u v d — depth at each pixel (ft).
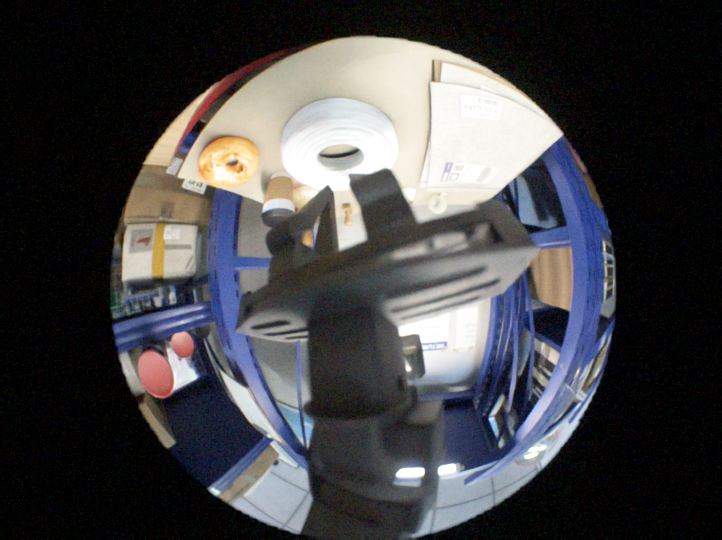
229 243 0.745
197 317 0.741
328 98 0.242
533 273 1.055
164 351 0.345
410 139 0.520
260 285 2.565
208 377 1.810
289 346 2.551
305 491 1.429
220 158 0.280
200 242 1.701
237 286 1.208
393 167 0.806
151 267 0.325
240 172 0.445
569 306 0.457
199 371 1.800
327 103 0.243
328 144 0.405
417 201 1.362
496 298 1.296
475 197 1.094
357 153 0.592
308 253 0.248
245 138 0.297
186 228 0.656
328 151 0.603
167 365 0.282
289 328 0.213
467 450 0.733
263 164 0.553
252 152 0.375
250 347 1.276
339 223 2.019
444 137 0.419
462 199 1.197
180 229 0.588
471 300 0.195
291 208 0.740
